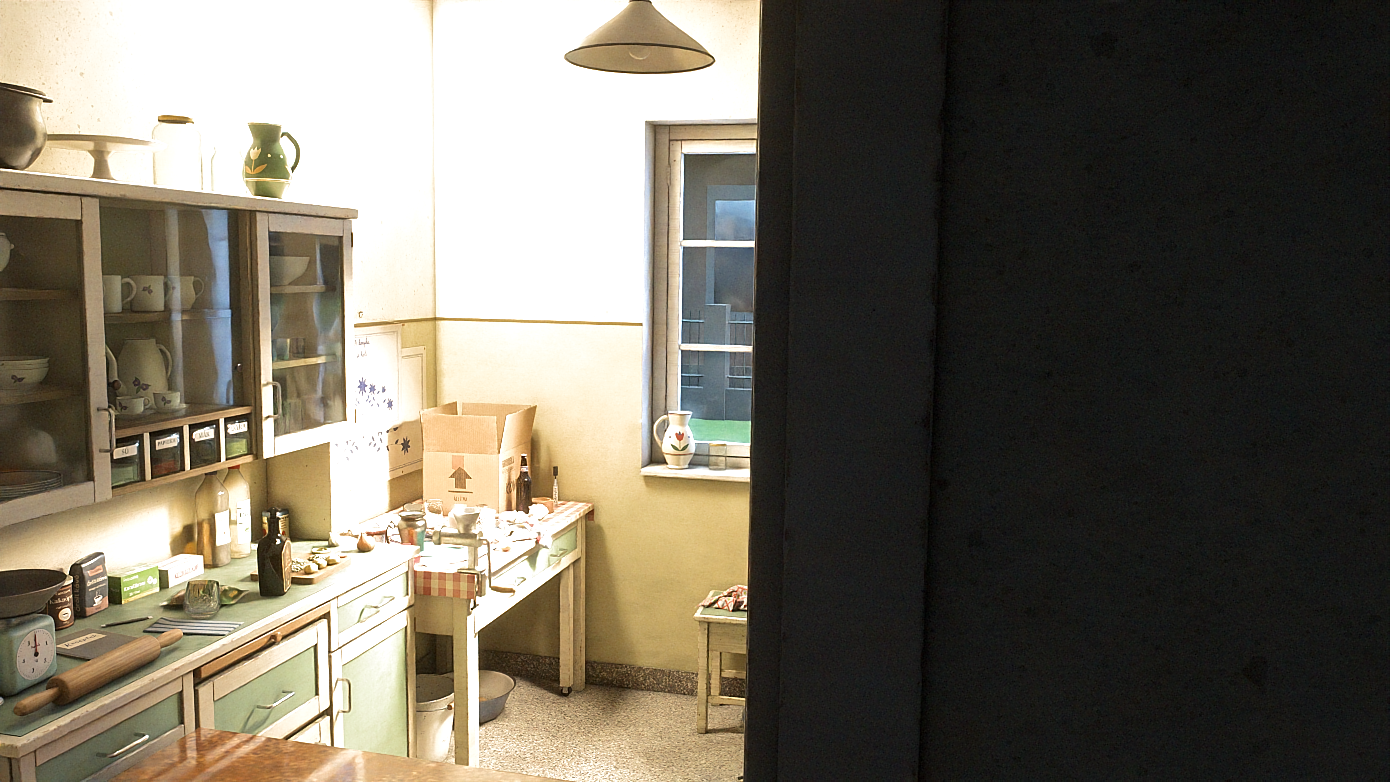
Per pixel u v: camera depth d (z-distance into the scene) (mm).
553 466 4310
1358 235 558
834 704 638
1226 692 597
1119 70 577
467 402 4457
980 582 623
